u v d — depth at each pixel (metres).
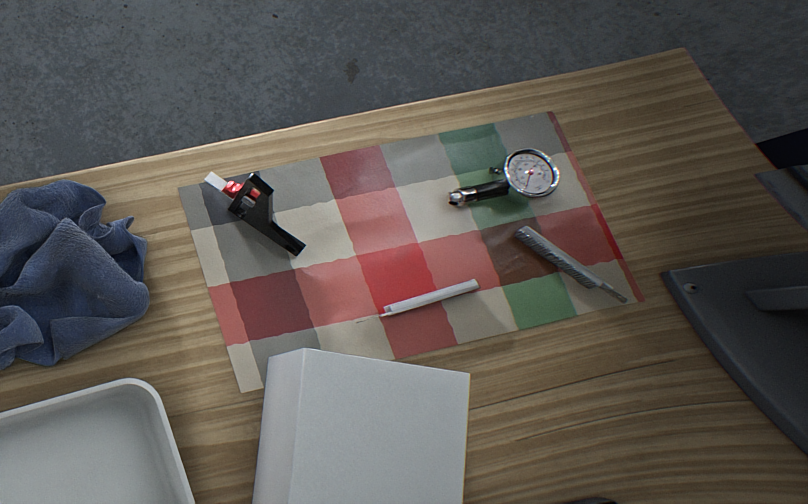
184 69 1.684
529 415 0.577
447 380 0.477
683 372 0.587
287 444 0.482
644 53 1.696
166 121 1.644
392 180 0.638
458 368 0.589
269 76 1.678
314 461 0.462
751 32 1.703
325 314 0.602
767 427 0.576
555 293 0.607
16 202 0.583
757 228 0.625
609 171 0.642
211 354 0.592
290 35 1.711
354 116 0.658
